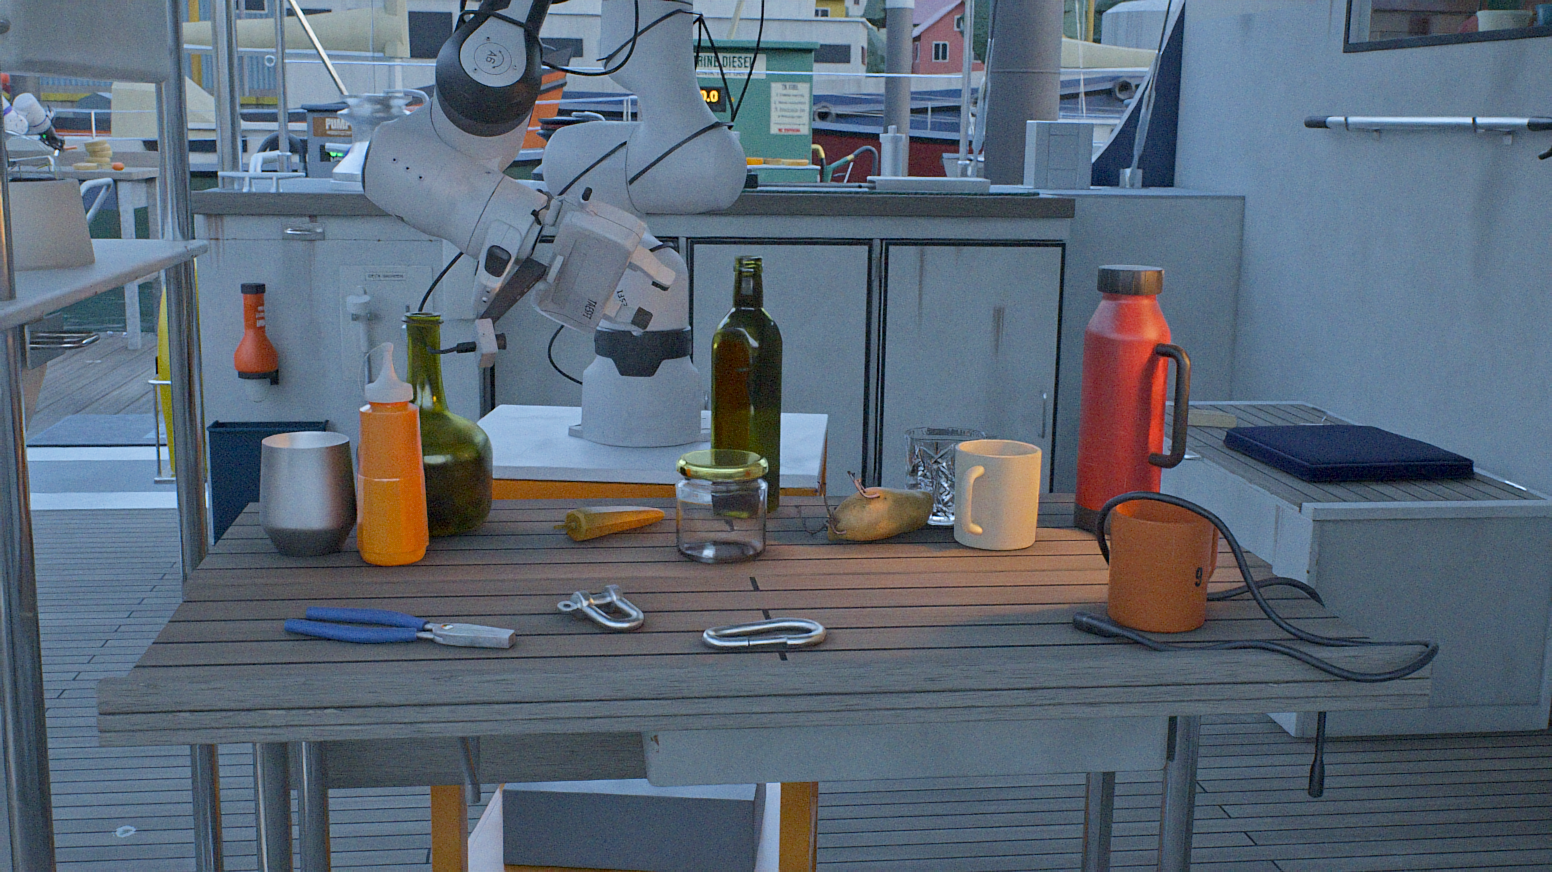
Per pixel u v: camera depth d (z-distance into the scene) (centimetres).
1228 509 334.7
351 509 147.4
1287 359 432.1
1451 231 351.9
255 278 382.7
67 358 742.8
